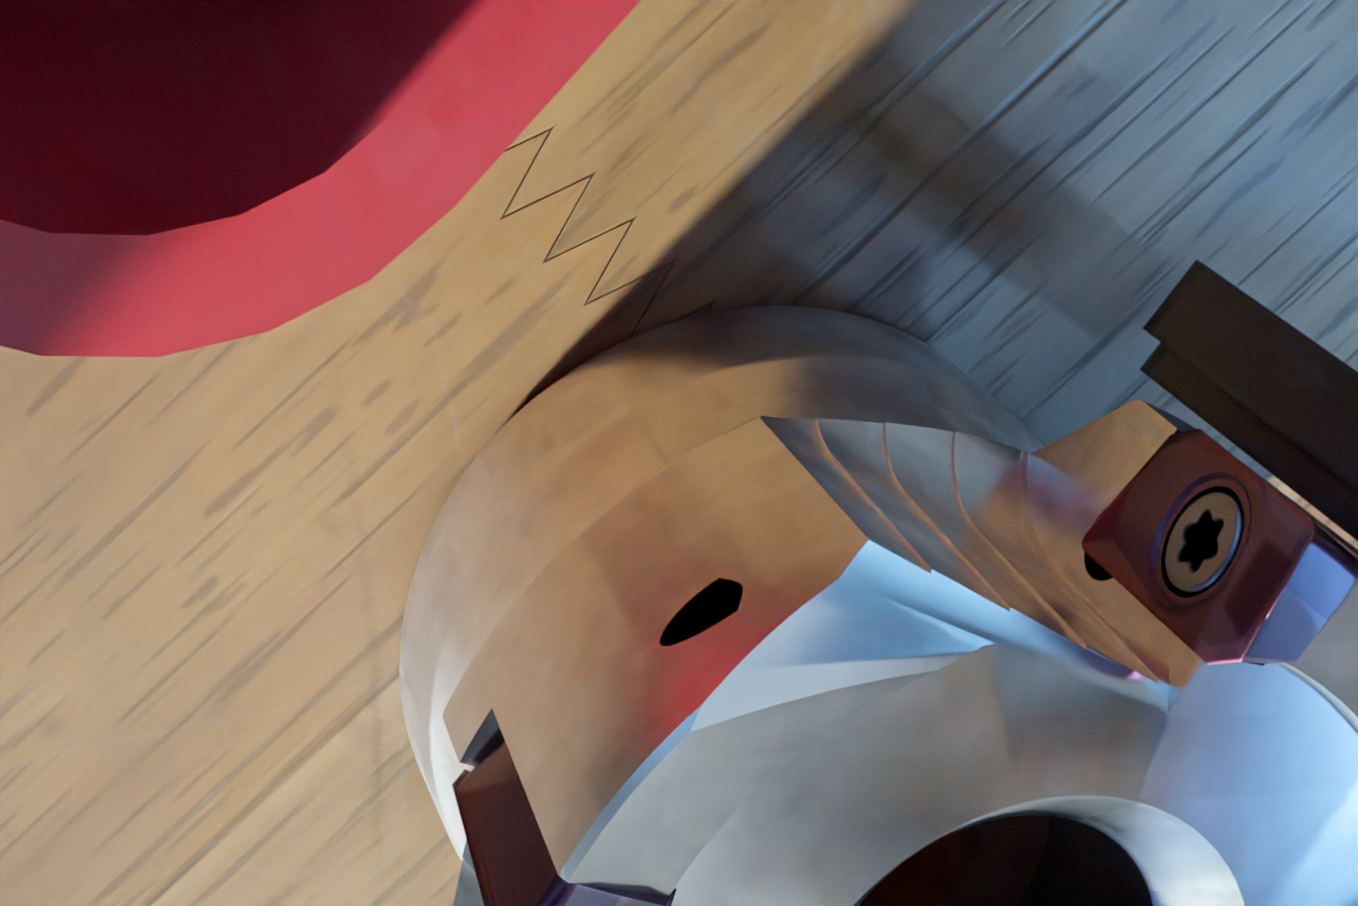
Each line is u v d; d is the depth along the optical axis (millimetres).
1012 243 161
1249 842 126
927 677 115
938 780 118
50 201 117
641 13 146
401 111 118
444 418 153
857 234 157
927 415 145
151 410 147
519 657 123
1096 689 119
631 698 113
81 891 159
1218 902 128
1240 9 159
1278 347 129
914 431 137
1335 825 127
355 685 159
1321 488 125
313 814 162
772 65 150
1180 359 135
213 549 152
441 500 155
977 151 157
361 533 155
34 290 116
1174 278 166
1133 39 158
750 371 147
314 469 152
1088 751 120
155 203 119
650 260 153
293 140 120
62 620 151
